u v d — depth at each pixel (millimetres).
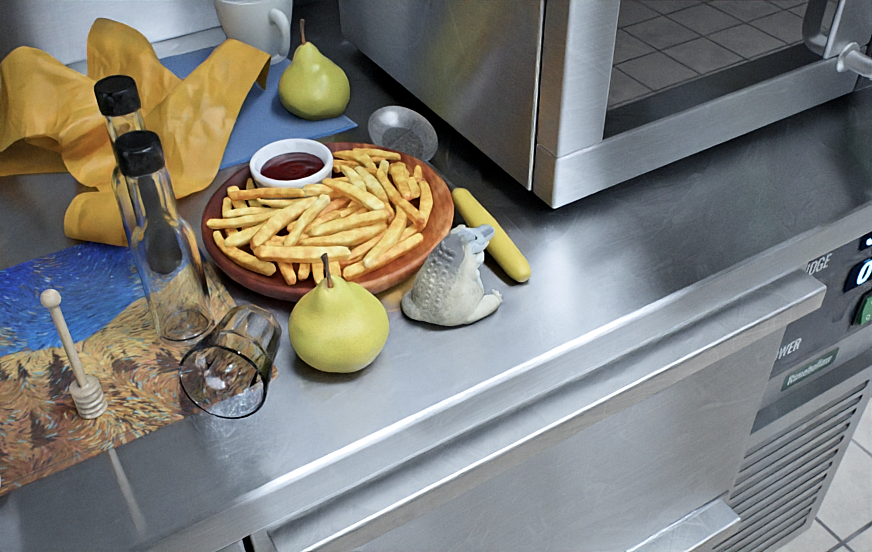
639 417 823
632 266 746
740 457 1012
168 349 679
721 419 924
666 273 739
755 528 1272
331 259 723
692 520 1038
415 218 752
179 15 1079
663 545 1013
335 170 824
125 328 698
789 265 788
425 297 680
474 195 828
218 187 846
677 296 719
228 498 576
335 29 1103
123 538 555
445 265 668
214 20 1106
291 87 907
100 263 760
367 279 723
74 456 603
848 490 1663
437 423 640
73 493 582
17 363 671
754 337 781
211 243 743
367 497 638
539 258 757
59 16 1007
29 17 991
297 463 597
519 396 677
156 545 555
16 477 590
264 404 637
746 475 1133
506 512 791
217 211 785
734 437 969
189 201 829
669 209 806
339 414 629
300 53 901
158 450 607
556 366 681
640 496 926
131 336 691
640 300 714
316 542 611
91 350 680
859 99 950
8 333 696
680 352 742
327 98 906
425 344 681
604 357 711
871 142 885
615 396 709
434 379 653
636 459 870
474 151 886
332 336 625
